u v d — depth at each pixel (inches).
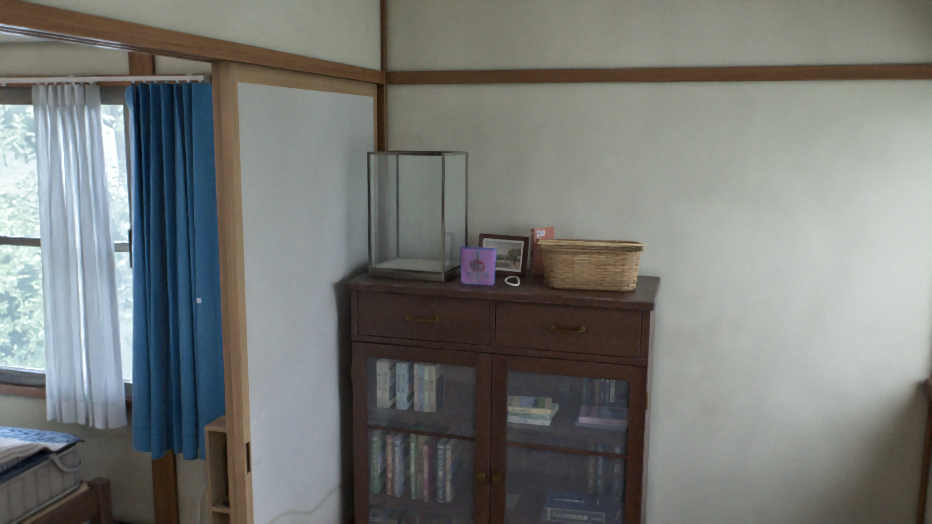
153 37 63.99
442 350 98.04
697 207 103.34
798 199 99.81
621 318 91.27
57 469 118.75
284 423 90.34
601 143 105.52
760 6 97.71
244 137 79.25
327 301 99.62
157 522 134.93
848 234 98.81
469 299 96.06
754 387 104.76
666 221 104.70
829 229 99.33
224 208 79.49
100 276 125.40
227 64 76.10
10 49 129.53
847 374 101.31
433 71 109.90
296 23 87.67
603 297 91.34
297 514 94.61
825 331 101.26
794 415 103.88
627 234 106.36
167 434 124.95
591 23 103.57
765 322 103.14
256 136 81.42
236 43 75.56
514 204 110.05
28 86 129.03
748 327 103.82
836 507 104.15
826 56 96.51
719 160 101.72
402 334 99.22
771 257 101.73
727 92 100.24
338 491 105.83
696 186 102.98
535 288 96.22
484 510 99.72
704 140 101.86
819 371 102.19
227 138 77.30
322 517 101.41
